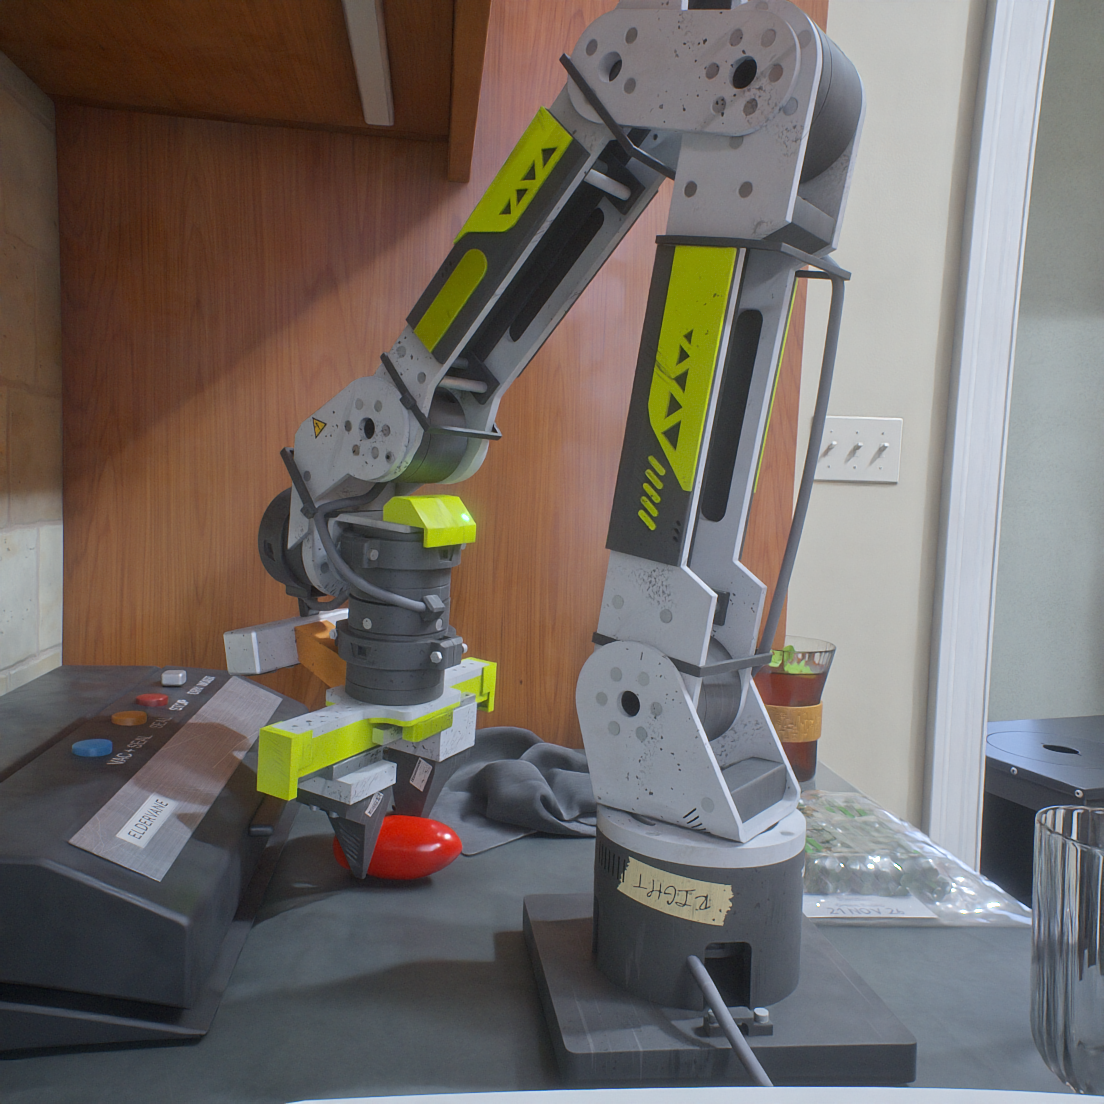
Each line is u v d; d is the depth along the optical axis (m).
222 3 0.610
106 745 0.543
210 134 0.810
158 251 0.812
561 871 0.606
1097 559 3.136
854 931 0.545
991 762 2.356
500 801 0.674
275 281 0.824
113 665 0.766
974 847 1.827
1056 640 3.142
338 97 0.744
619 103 0.434
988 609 1.797
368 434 0.537
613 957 0.440
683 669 0.430
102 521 0.823
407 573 0.539
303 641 0.590
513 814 0.666
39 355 0.765
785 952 0.432
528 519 0.861
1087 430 3.101
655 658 0.433
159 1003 0.417
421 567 0.536
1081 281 3.063
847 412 1.752
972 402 1.754
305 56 0.676
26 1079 0.400
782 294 0.454
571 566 0.869
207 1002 0.440
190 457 0.826
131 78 0.734
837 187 0.439
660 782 0.434
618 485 0.443
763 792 0.447
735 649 0.473
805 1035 0.407
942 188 1.740
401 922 0.532
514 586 0.864
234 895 0.504
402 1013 0.445
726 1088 0.354
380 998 0.457
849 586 1.776
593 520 0.868
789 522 0.888
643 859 0.426
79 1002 0.420
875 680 1.795
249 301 0.822
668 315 0.424
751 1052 0.382
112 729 0.590
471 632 0.863
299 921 0.530
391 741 0.550
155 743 0.572
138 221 0.809
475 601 0.862
